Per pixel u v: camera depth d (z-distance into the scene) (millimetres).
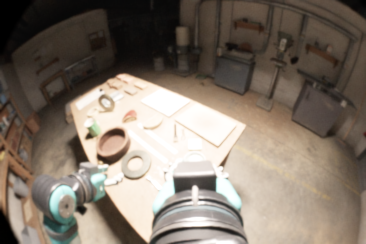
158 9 9639
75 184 145
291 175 1355
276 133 1884
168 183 116
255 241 874
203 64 3297
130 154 565
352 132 1496
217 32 2349
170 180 130
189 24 2726
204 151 612
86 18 2543
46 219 73
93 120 649
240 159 1562
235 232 57
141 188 472
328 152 1558
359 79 975
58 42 2169
